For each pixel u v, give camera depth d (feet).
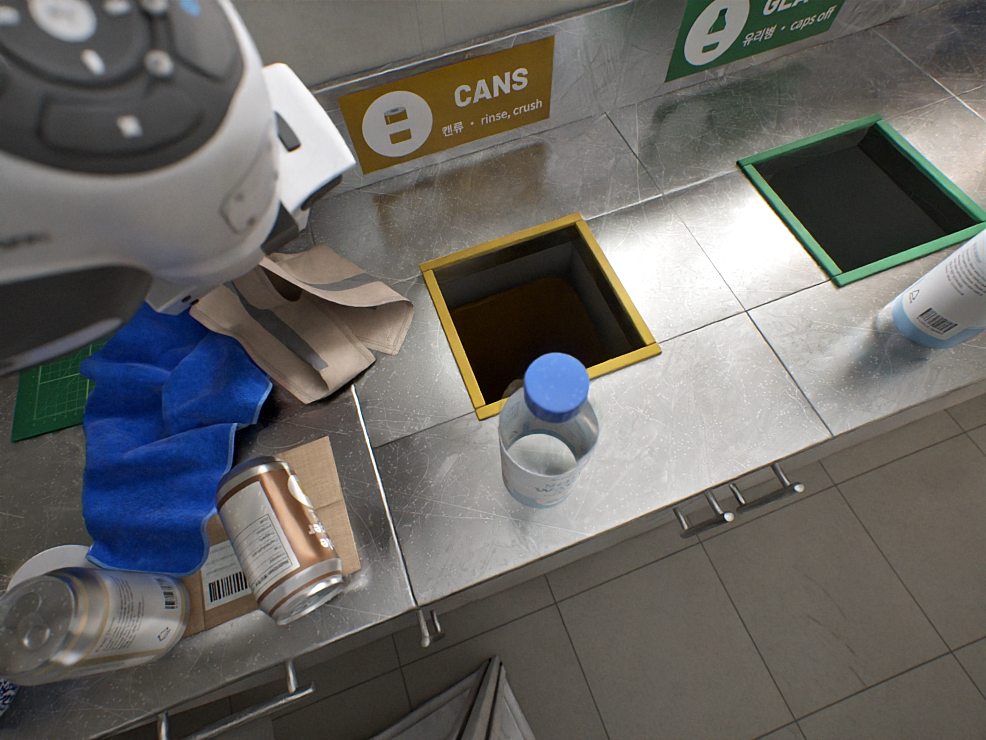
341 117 1.709
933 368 1.544
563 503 1.435
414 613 2.254
